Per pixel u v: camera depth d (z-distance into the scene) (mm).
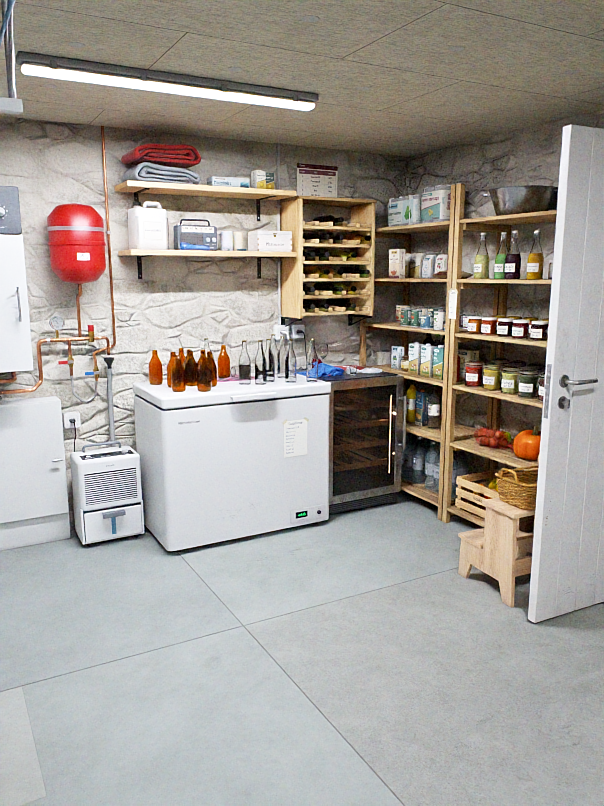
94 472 3590
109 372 3803
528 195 3356
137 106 3209
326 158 4314
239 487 3665
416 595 3119
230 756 2081
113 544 3714
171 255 3701
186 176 3652
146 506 3837
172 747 2121
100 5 2001
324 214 4377
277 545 3695
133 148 3734
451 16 2092
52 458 3655
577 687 2424
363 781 1978
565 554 2860
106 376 3881
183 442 3463
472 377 3772
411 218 4250
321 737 2166
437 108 3260
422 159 4487
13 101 1571
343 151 4364
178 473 3479
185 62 2542
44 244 3600
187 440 3471
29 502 3637
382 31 2221
